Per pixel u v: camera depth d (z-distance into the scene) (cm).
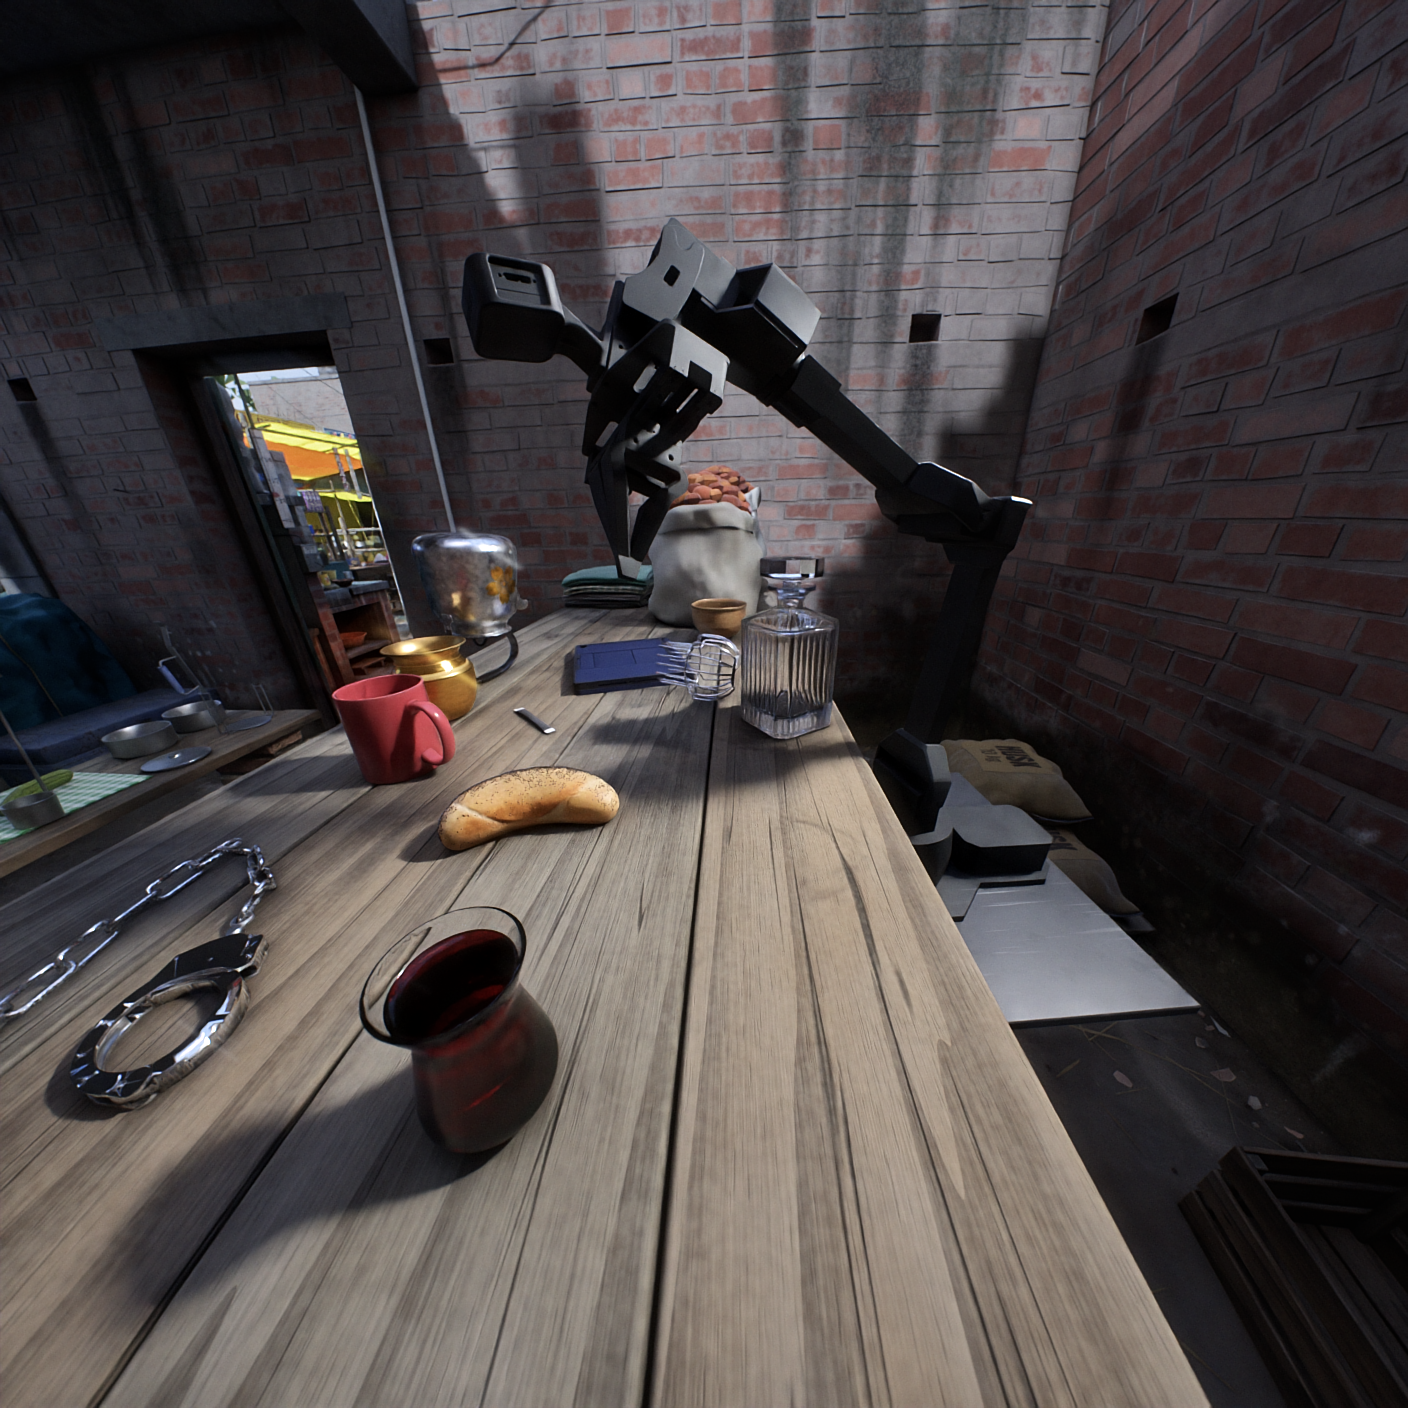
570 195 167.3
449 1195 17.1
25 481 218.1
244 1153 18.3
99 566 235.1
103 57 153.0
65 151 164.4
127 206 171.4
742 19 146.0
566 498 212.2
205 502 225.1
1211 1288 72.1
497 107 157.4
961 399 189.3
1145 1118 94.9
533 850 36.0
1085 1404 12.4
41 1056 21.6
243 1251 15.6
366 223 172.5
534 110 157.6
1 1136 18.5
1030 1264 15.1
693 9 145.3
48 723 208.0
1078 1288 14.6
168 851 36.4
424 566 62.8
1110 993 42.0
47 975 25.8
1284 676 100.6
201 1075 21.0
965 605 45.0
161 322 187.9
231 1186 17.3
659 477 29.2
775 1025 23.1
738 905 30.5
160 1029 23.0
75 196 170.3
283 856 36.2
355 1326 14.0
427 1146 18.6
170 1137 18.7
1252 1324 66.8
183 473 215.1
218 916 30.1
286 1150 18.4
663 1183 17.7
